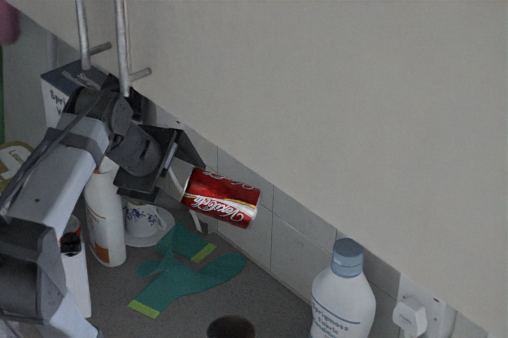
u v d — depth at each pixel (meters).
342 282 1.428
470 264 0.884
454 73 0.810
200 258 1.788
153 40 1.158
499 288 0.867
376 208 0.957
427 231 0.912
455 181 0.858
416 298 1.422
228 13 1.021
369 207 0.965
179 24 1.101
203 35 1.073
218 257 1.791
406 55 0.845
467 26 0.780
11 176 1.795
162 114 1.787
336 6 0.889
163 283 1.732
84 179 1.226
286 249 1.694
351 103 0.925
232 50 1.042
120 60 1.148
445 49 0.807
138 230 1.823
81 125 1.243
